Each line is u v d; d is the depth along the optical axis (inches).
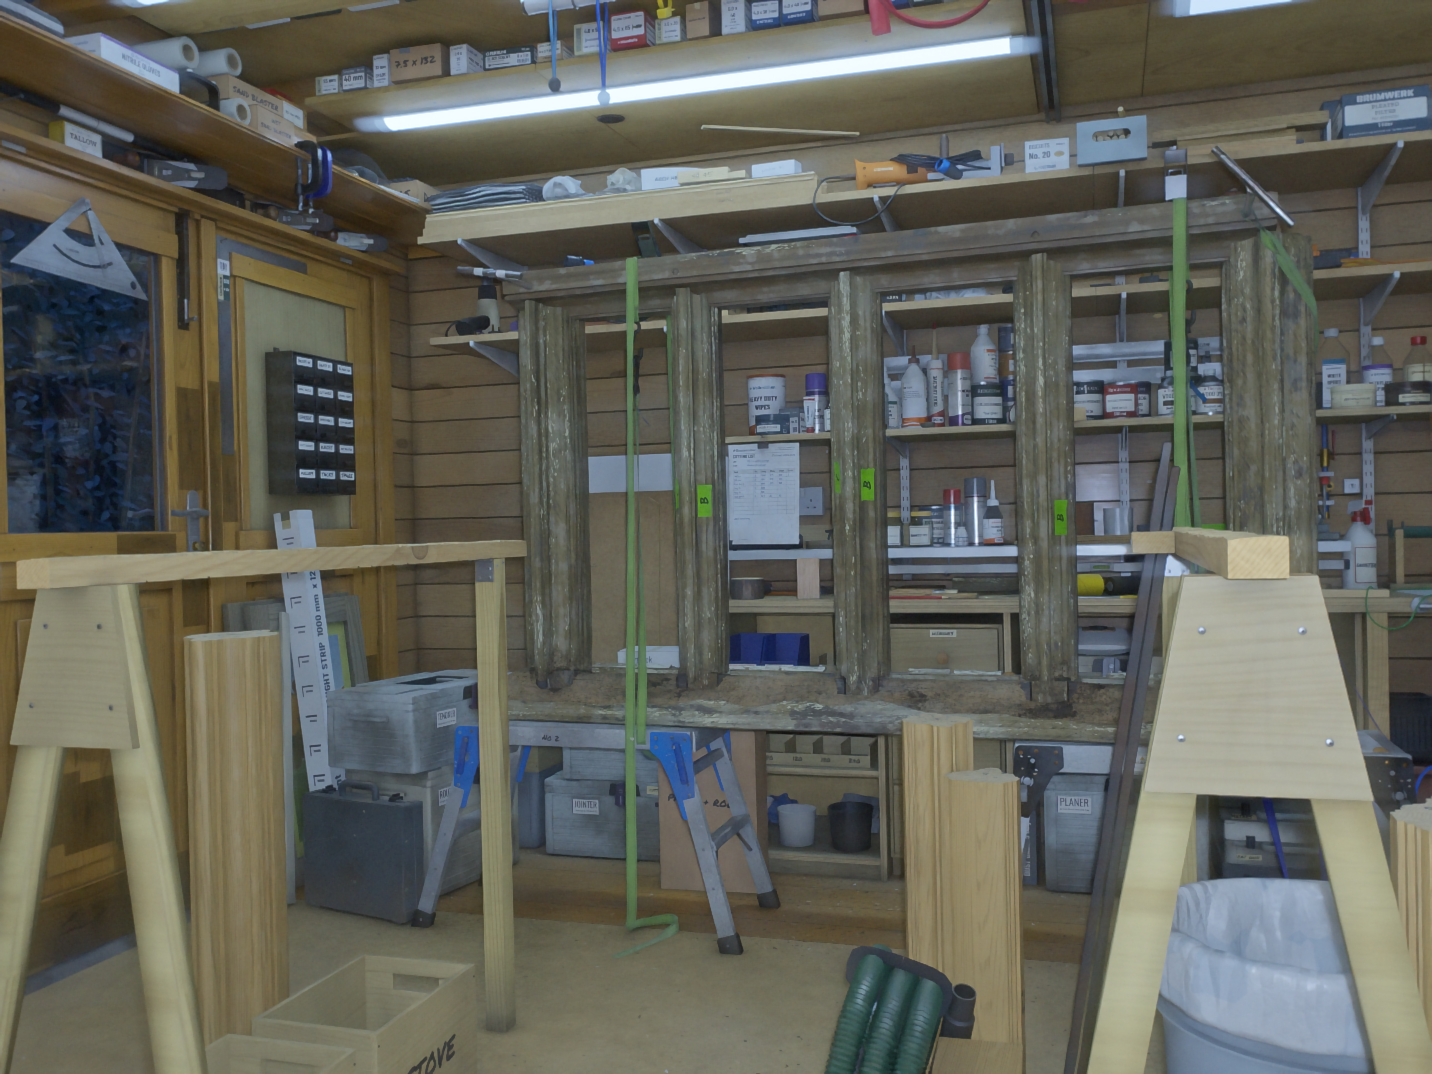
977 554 131.31
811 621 150.78
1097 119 140.75
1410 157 121.29
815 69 122.91
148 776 54.75
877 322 110.90
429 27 124.63
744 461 139.79
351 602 148.99
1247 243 98.37
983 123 144.61
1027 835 127.89
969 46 118.44
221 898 88.35
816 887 128.62
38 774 56.34
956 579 140.75
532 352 118.77
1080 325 141.67
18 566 53.74
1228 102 136.54
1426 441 131.19
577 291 116.96
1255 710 40.41
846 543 108.67
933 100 136.27
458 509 166.39
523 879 134.03
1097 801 123.63
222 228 131.25
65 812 110.44
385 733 126.03
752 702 111.20
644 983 102.62
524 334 121.66
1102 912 74.14
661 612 154.35
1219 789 40.65
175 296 124.82
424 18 122.84
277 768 91.33
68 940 110.30
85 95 107.79
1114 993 41.83
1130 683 69.43
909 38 117.44
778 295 113.12
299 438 139.85
